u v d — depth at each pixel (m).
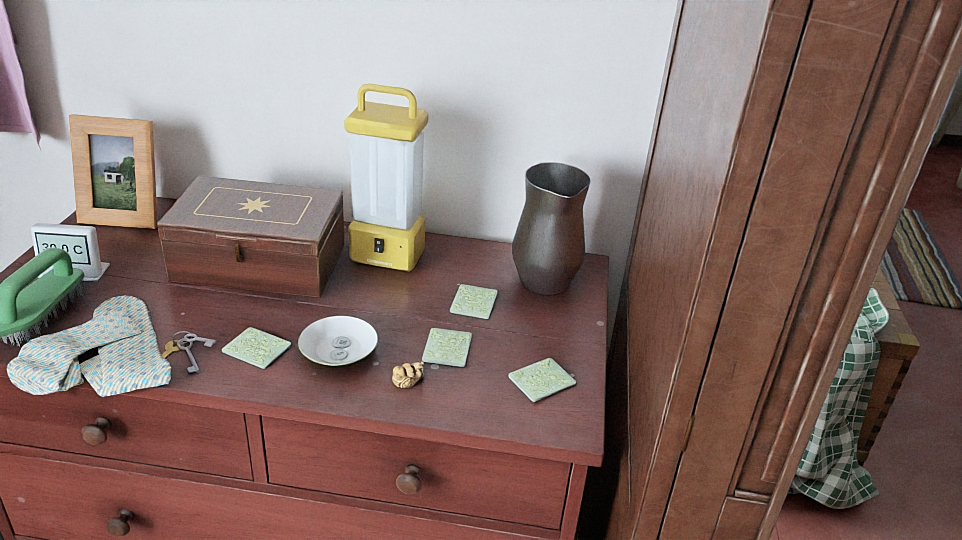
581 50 1.226
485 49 1.247
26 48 1.366
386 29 1.254
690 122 0.887
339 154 1.386
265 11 1.267
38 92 1.408
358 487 1.120
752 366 0.742
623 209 1.362
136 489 1.195
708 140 0.756
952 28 0.563
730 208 0.657
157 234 1.352
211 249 1.200
